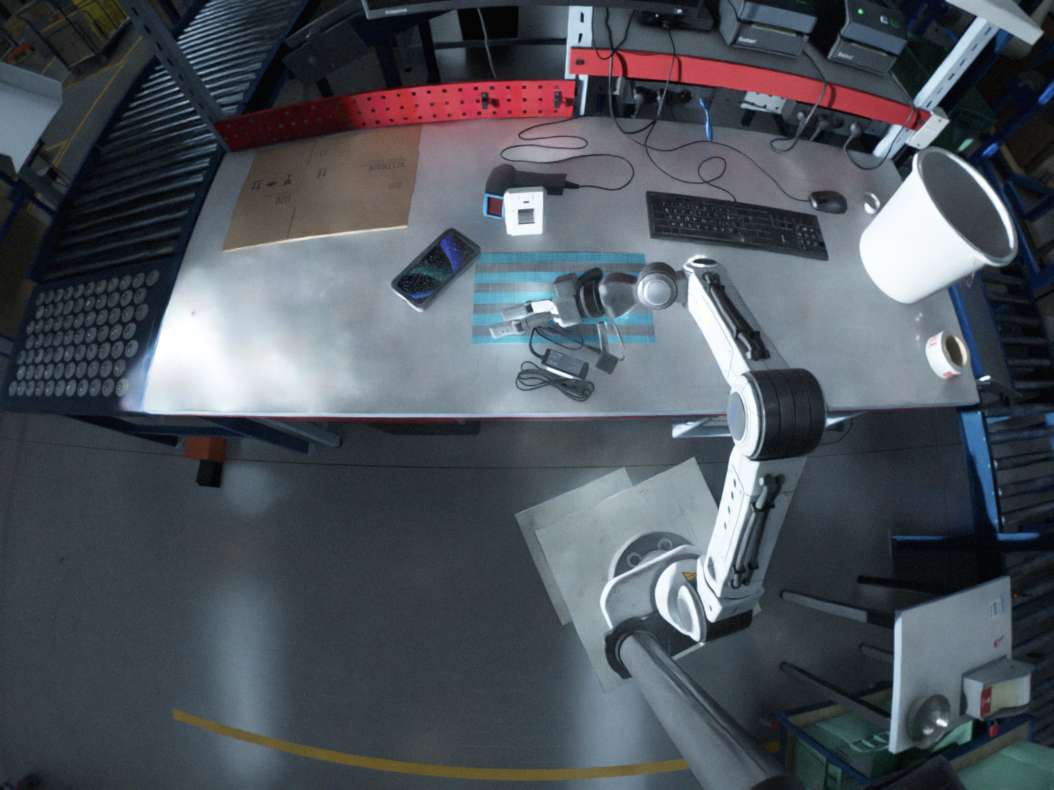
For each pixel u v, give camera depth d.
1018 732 0.637
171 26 2.066
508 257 0.857
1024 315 1.302
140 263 0.905
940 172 0.681
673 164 0.936
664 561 0.580
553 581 1.492
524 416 0.789
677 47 0.802
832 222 0.894
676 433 1.233
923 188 0.602
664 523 0.769
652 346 0.800
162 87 1.158
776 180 0.929
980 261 0.588
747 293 0.833
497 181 0.833
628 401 0.769
